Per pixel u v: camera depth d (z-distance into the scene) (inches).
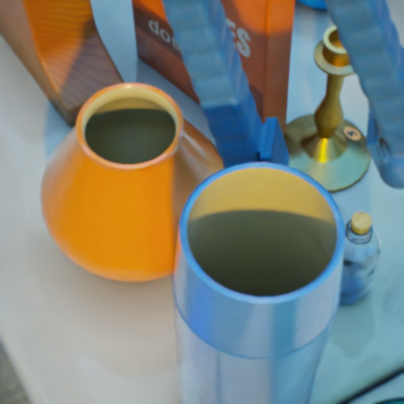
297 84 39.17
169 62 38.10
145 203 30.40
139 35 38.51
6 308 34.17
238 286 29.69
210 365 25.87
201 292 23.56
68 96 37.24
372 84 26.40
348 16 24.85
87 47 37.63
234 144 28.84
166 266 31.65
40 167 37.11
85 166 30.36
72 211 31.20
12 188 36.63
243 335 24.02
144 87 31.10
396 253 35.37
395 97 26.65
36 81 38.83
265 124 29.68
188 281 23.87
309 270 27.59
